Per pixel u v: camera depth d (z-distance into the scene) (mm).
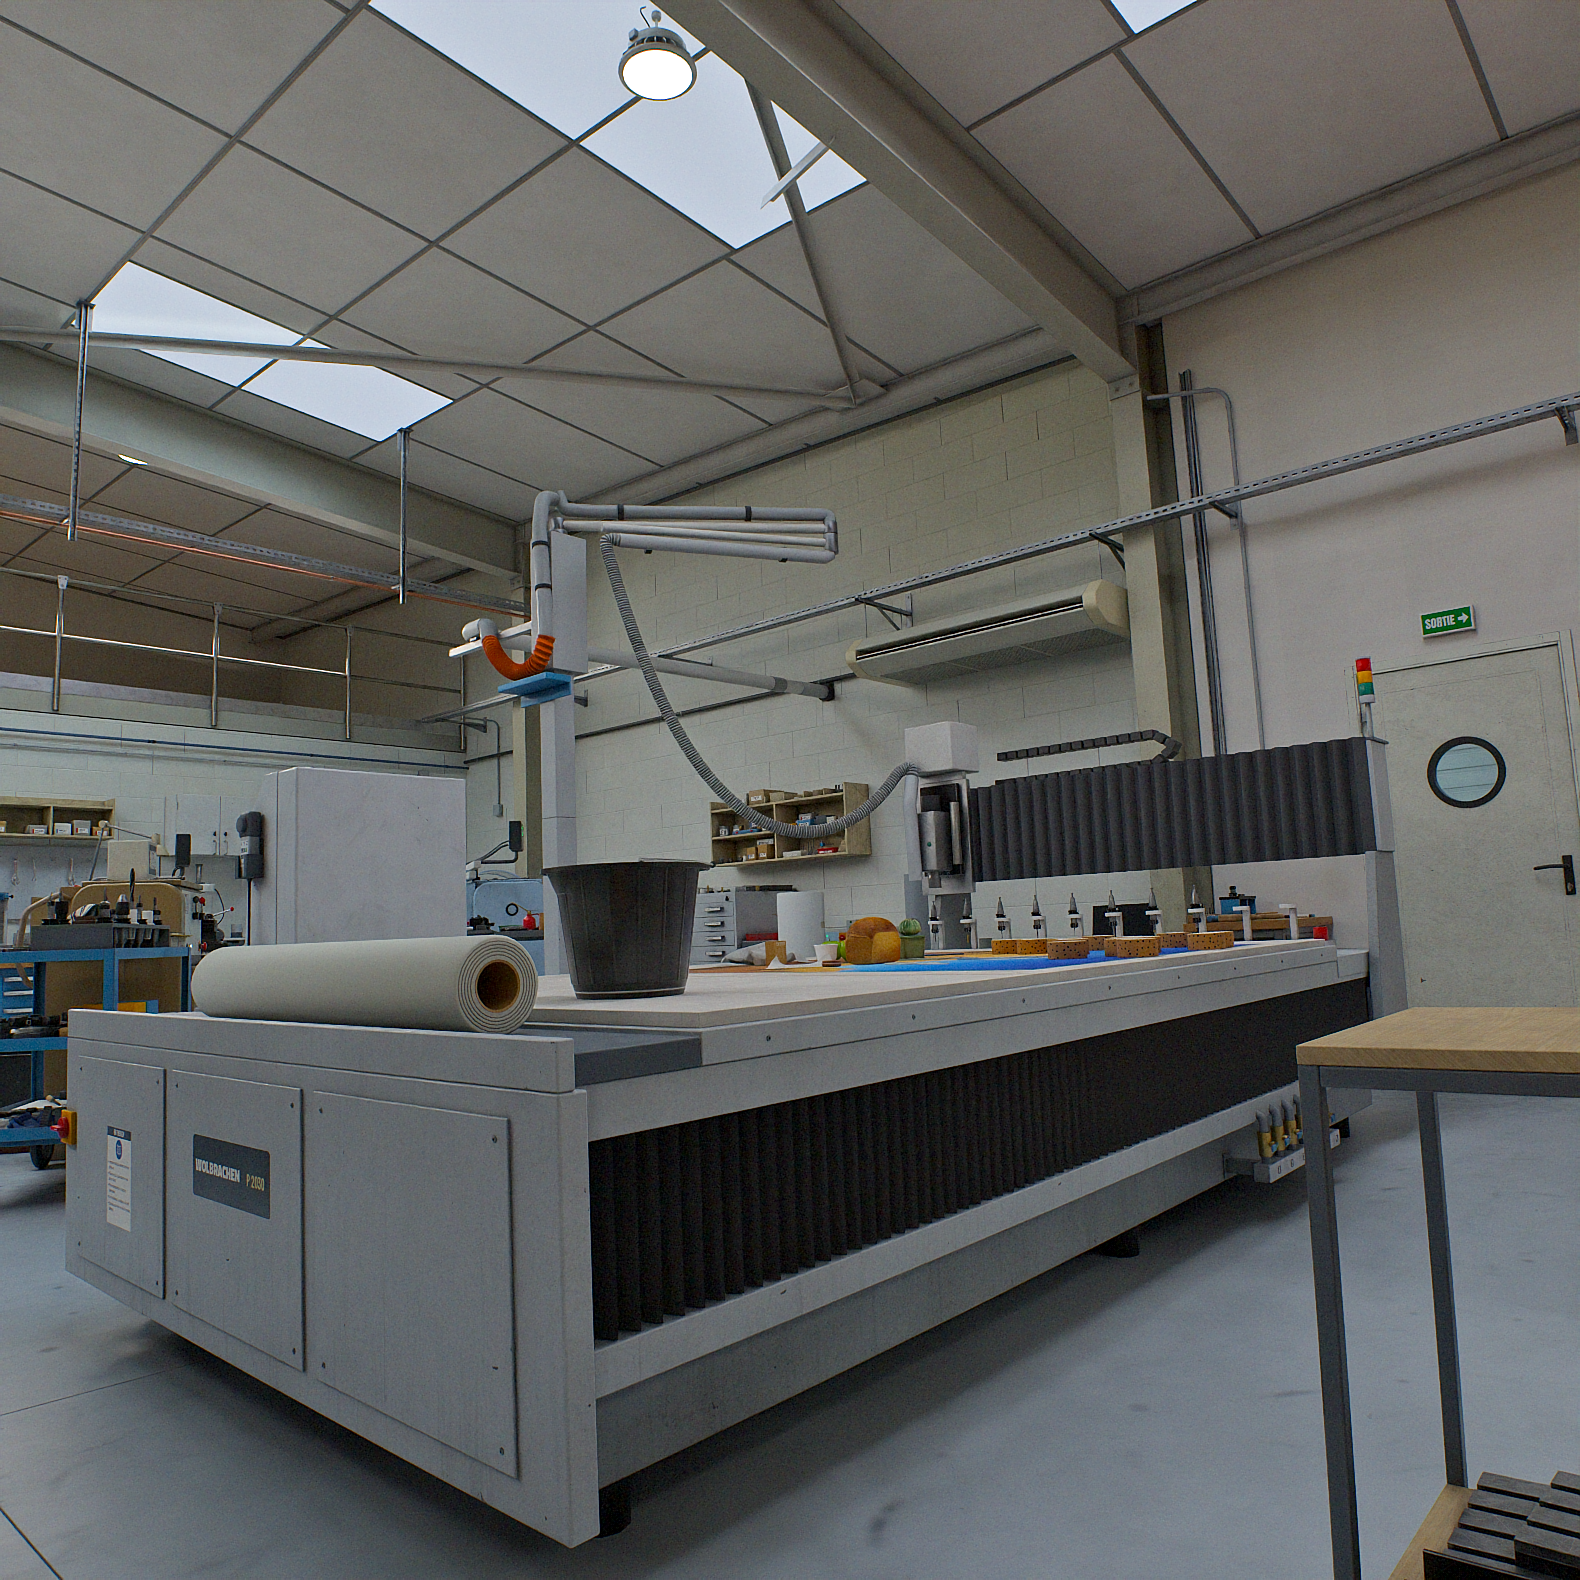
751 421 8452
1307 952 3859
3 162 5807
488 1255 1590
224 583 12703
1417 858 5594
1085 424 7249
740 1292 1800
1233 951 3440
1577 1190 3477
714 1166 1794
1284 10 4669
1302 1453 1901
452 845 4029
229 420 8683
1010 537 7569
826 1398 2243
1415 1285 2712
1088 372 7255
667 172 5794
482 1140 1615
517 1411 1537
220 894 9749
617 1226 1669
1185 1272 2924
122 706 9323
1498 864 5356
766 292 6810
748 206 6036
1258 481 5955
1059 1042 2580
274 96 5312
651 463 9236
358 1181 1840
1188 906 6465
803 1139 1953
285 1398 2326
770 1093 1877
